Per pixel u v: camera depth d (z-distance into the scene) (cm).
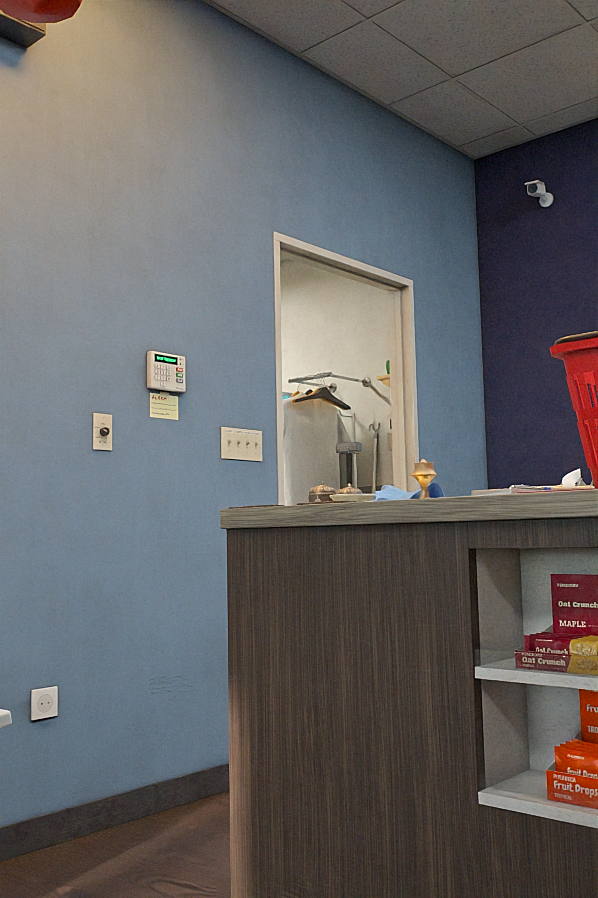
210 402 311.8
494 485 448.7
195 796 290.5
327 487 192.2
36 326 261.8
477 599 144.9
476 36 354.2
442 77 384.6
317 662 164.0
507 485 443.8
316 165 367.9
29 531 254.5
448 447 426.4
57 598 259.5
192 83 318.2
